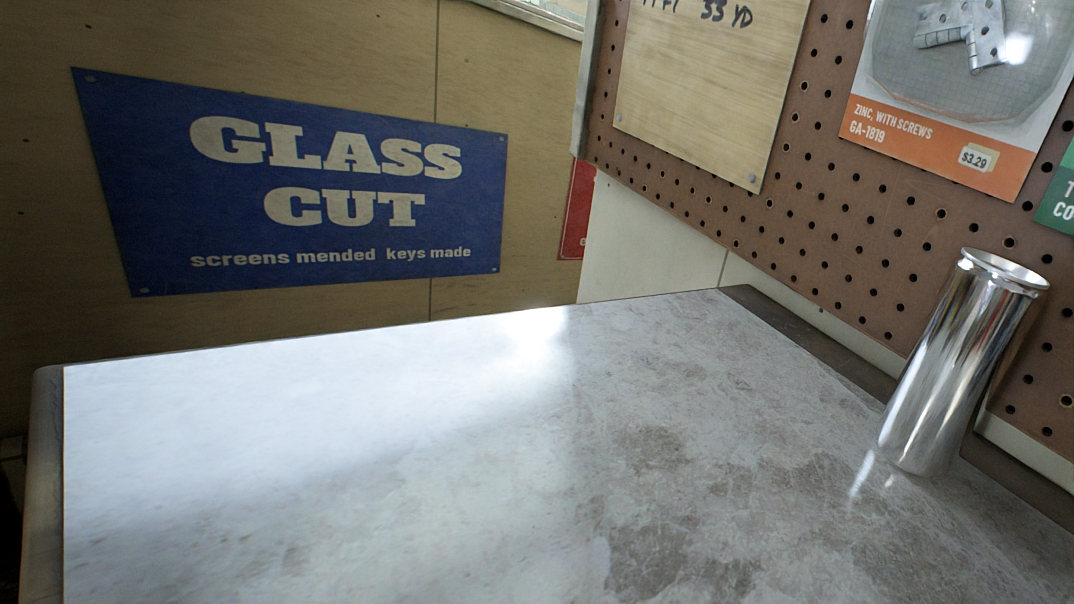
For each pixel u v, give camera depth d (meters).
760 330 0.359
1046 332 0.279
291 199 0.799
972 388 0.235
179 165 0.692
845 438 0.270
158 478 0.136
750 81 0.384
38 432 0.137
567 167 1.143
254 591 0.121
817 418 0.278
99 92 0.615
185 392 0.162
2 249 0.614
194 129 0.688
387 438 0.172
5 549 0.714
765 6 0.366
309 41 0.735
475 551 0.148
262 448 0.154
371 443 0.168
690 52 0.419
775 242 0.391
